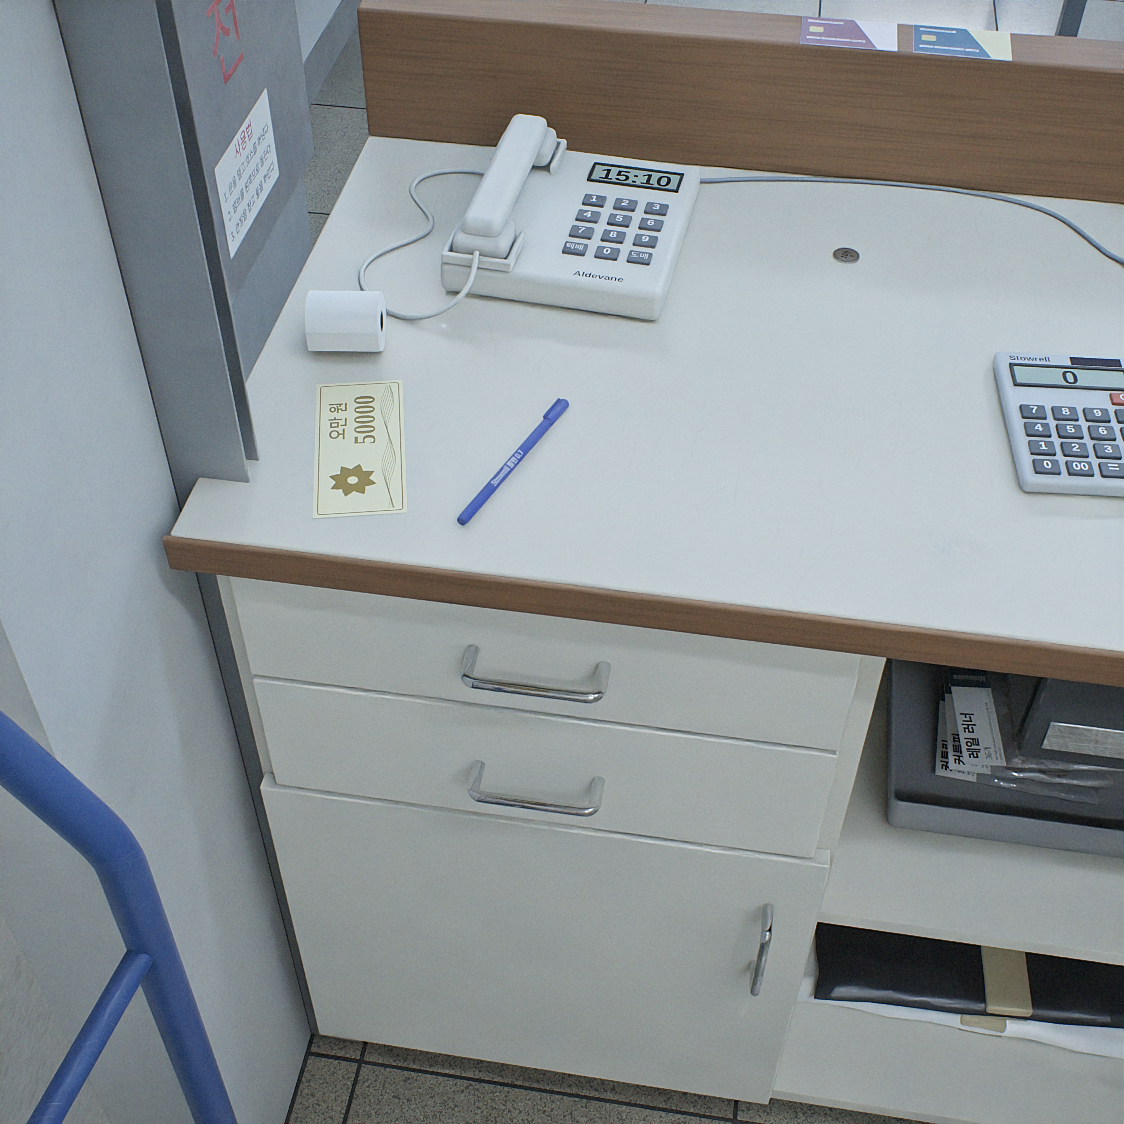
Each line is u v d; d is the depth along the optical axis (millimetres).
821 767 1120
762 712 1084
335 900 1385
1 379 804
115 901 727
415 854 1303
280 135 2446
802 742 1102
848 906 1343
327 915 1408
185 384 1002
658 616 995
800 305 1224
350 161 3107
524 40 1318
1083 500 1057
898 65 1279
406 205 1328
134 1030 1214
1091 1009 1591
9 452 823
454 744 1175
